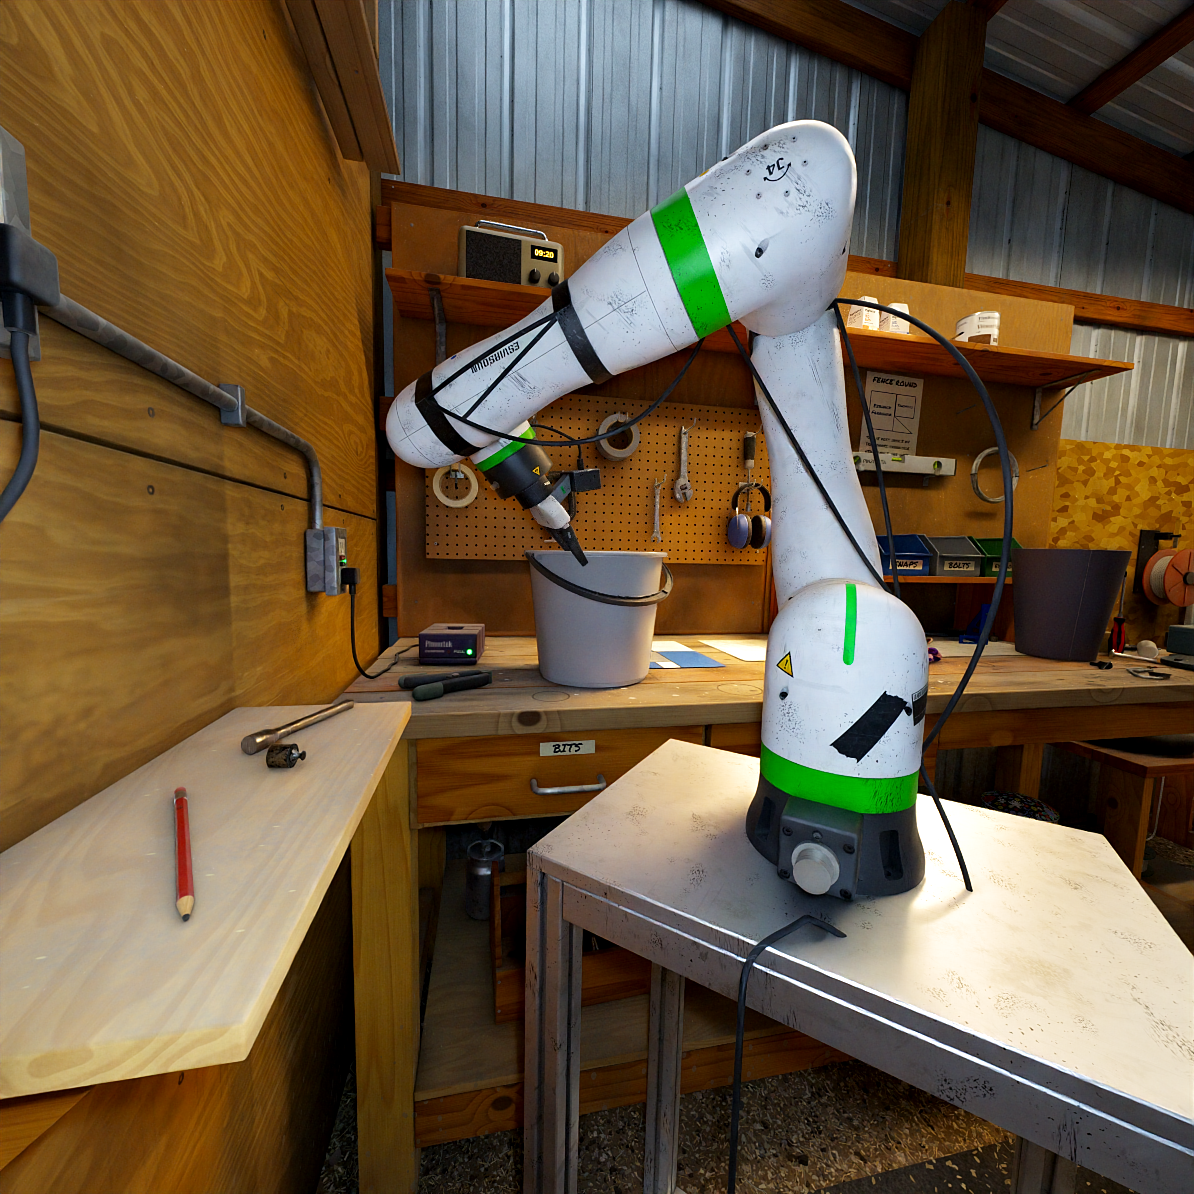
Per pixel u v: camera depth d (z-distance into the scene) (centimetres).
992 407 37.6
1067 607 124.8
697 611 155.3
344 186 105.0
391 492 152.5
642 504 146.2
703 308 47.1
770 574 159.0
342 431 104.0
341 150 97.7
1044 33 164.5
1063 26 161.5
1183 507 208.0
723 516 151.5
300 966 81.7
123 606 41.9
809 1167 95.3
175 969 22.9
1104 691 100.8
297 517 79.9
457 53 144.5
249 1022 20.9
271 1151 70.9
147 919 25.9
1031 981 33.2
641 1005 101.7
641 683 96.0
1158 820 214.6
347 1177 92.0
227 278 58.3
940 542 158.8
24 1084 19.0
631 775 62.8
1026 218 187.3
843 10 161.4
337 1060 101.9
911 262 167.6
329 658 96.1
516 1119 88.7
